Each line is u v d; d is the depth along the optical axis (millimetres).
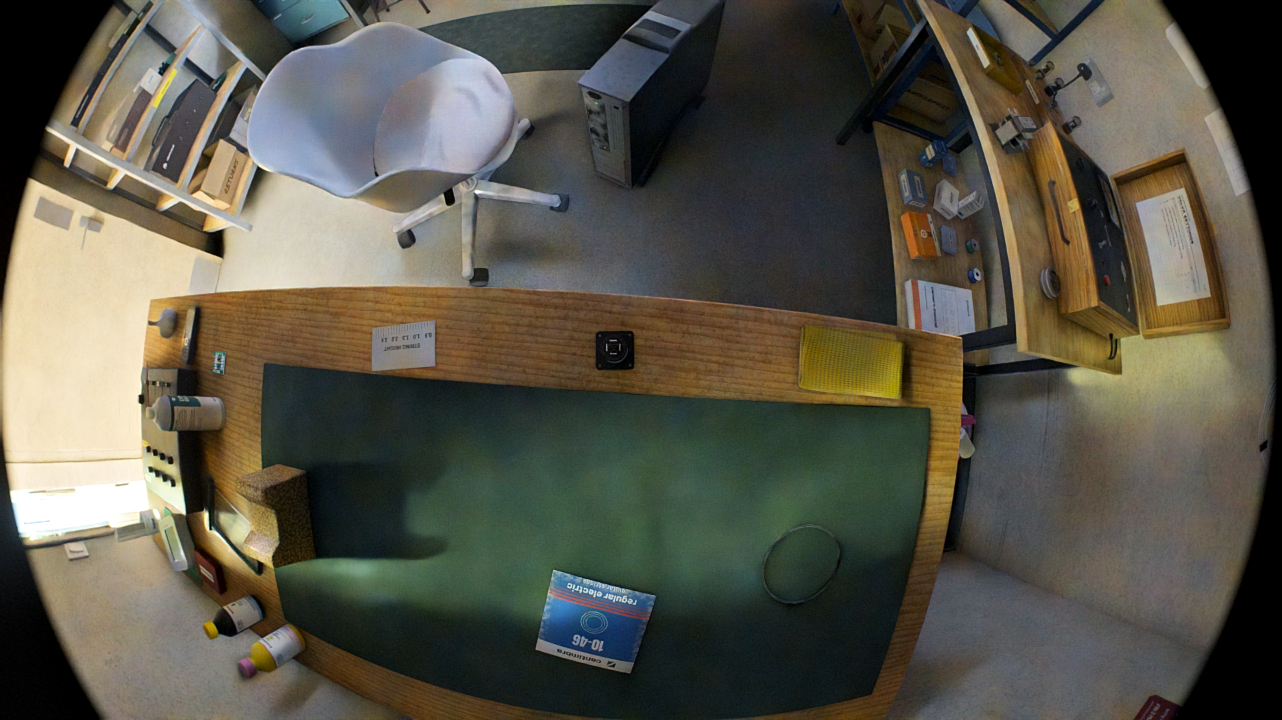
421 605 373
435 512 381
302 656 364
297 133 602
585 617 370
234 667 269
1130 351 451
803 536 379
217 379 396
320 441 386
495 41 1362
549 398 390
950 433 390
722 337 398
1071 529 595
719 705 363
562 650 366
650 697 365
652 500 383
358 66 708
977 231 1127
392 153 856
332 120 717
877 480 383
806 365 387
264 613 363
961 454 777
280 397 390
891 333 399
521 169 1311
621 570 378
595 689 366
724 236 1290
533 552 379
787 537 379
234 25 739
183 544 340
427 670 365
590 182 1305
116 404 607
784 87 1342
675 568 378
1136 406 420
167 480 328
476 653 369
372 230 1299
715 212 1296
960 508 1140
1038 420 823
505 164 1313
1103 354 477
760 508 382
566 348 398
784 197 1301
